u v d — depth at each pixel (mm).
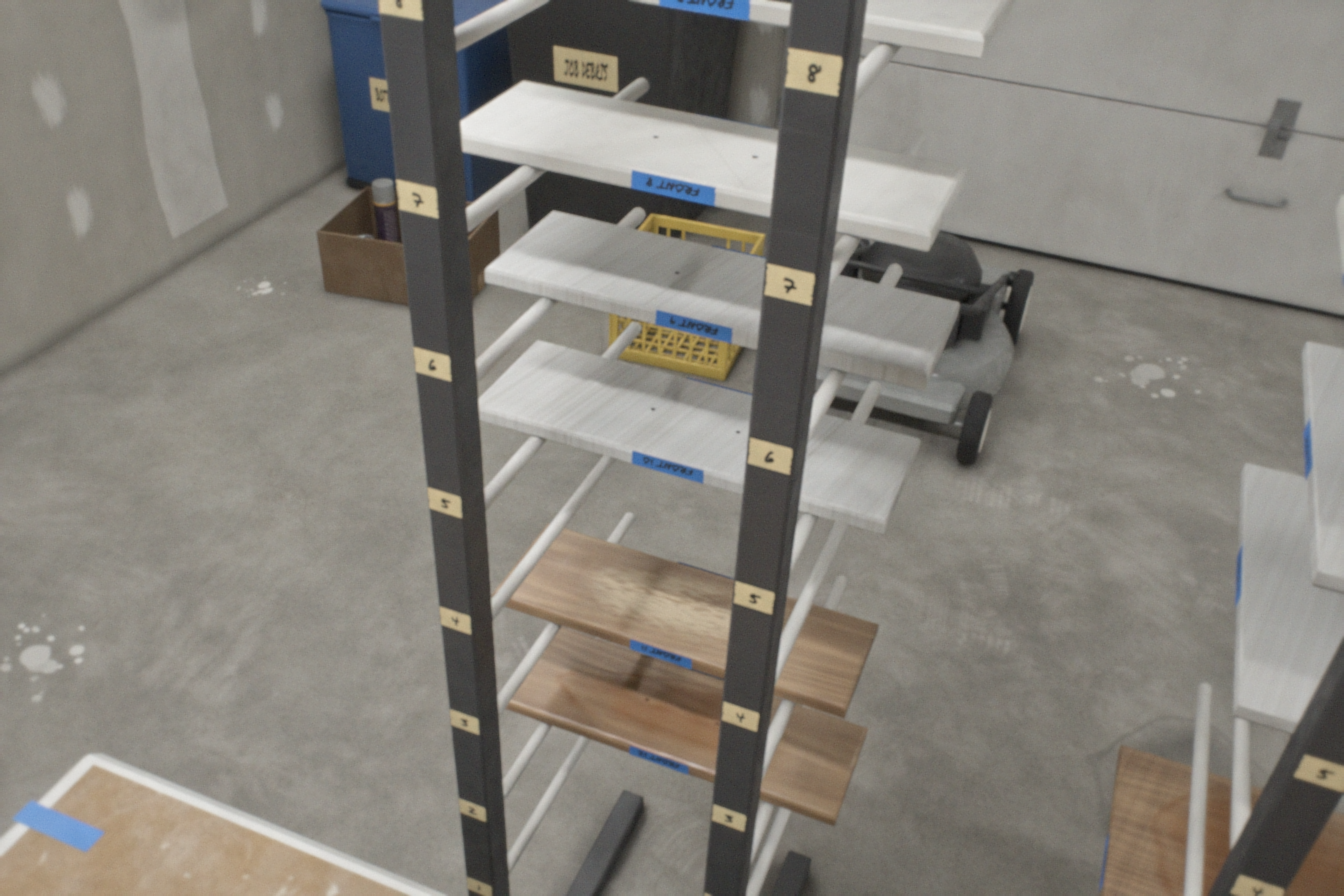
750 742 1119
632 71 3349
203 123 3489
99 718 2183
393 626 2405
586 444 1232
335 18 3693
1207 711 1392
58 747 2127
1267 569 1109
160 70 3283
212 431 2901
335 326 3318
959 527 2742
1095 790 2160
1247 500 1193
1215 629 2511
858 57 766
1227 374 3339
